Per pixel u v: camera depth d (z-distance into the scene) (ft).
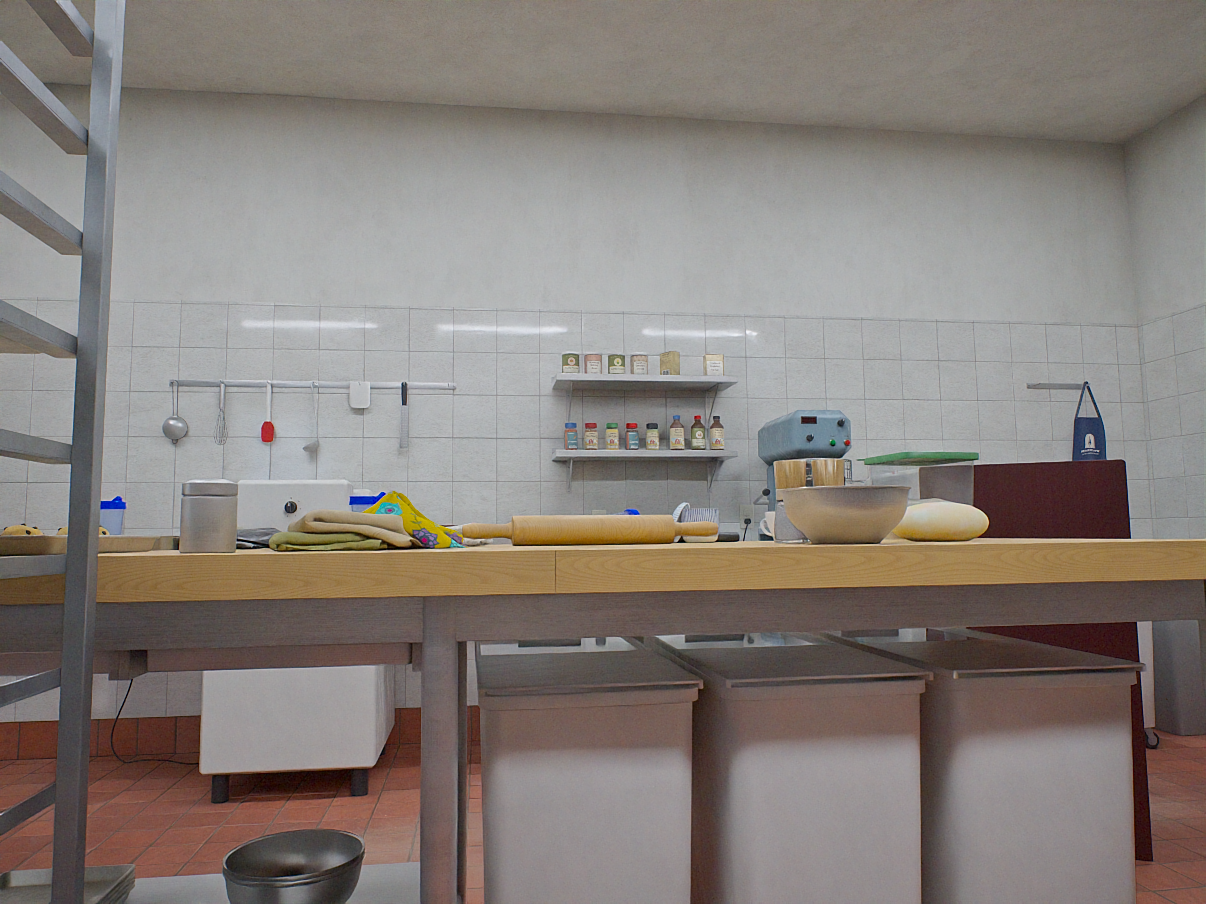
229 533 3.874
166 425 12.421
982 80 13.111
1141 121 14.472
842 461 4.940
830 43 12.079
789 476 4.959
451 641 3.720
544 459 13.316
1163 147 14.403
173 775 11.063
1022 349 14.633
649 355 13.721
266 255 13.042
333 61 12.387
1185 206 13.950
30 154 12.712
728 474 13.698
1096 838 4.433
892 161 14.647
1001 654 4.925
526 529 5.080
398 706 12.654
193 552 3.789
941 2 11.160
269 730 9.925
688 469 13.617
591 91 13.323
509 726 4.064
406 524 4.353
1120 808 4.461
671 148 14.117
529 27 11.620
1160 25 11.703
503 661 4.892
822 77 12.984
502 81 12.997
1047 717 4.450
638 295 13.788
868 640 6.658
